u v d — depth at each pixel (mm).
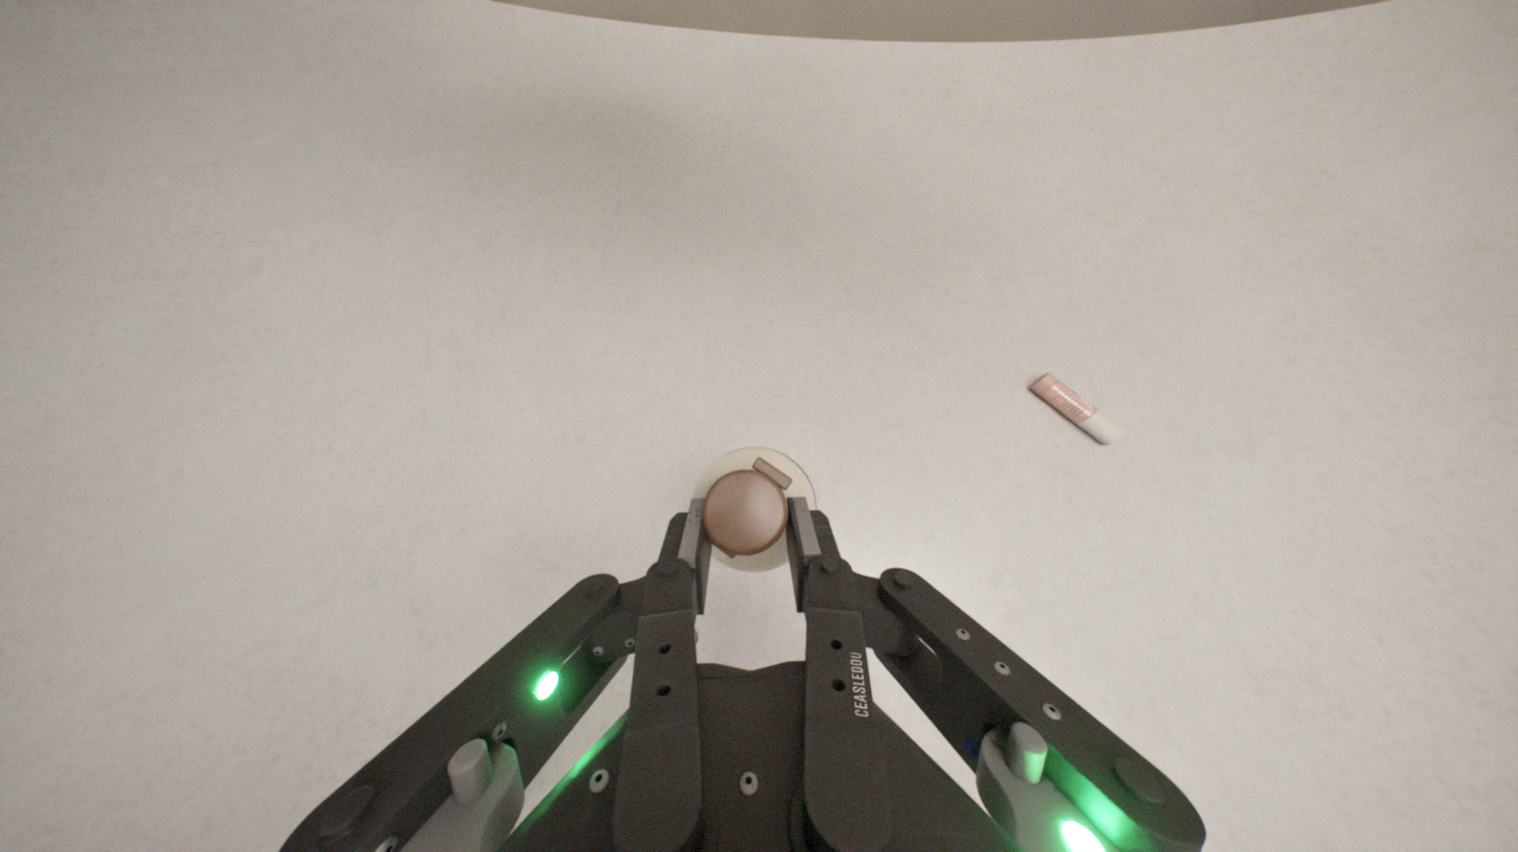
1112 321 360
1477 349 346
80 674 306
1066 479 324
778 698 83
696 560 124
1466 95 403
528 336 368
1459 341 348
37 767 294
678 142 424
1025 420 338
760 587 307
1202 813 271
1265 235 377
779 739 76
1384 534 312
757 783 70
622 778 63
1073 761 73
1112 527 314
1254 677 289
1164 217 386
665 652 88
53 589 320
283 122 432
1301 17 435
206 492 335
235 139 425
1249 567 306
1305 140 400
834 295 373
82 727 298
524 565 314
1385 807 274
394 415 349
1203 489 321
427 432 345
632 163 418
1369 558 308
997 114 424
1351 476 322
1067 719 79
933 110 428
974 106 427
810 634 89
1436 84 407
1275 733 282
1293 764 278
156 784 288
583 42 462
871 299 371
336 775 284
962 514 318
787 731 77
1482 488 320
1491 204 376
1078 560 308
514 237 396
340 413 351
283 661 302
